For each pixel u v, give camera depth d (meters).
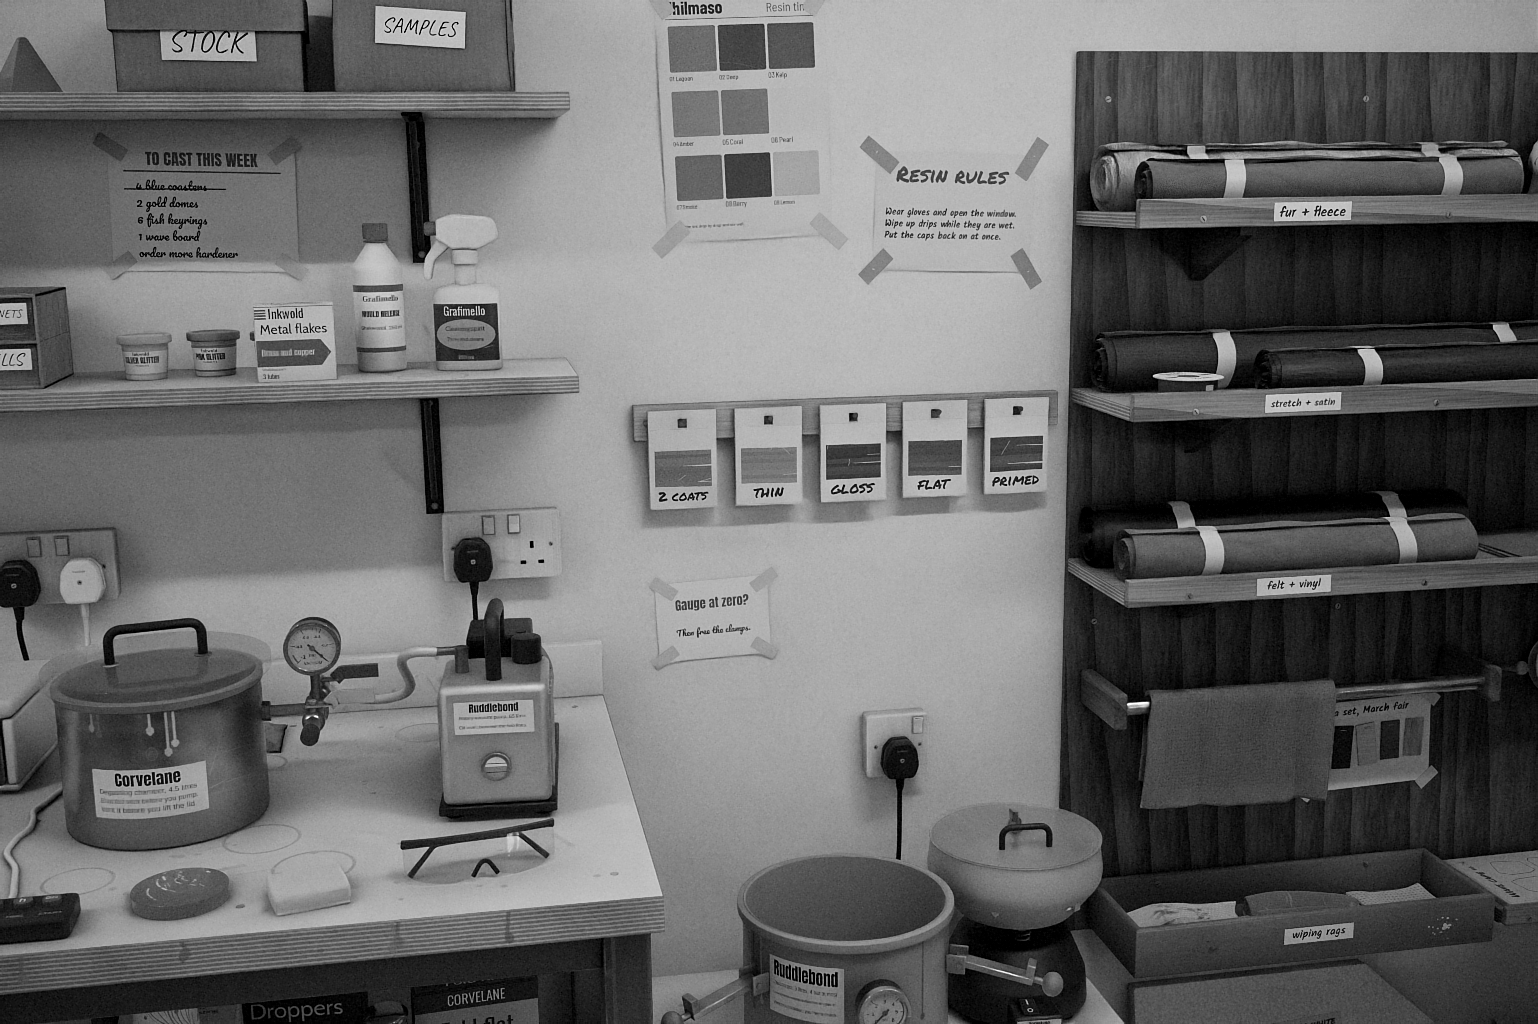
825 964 1.802
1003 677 2.242
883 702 2.216
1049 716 2.265
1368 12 2.163
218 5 1.731
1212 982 2.364
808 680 2.190
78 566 1.936
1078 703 2.256
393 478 2.038
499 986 1.999
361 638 2.068
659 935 2.218
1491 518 2.322
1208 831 2.331
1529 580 2.118
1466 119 2.203
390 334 1.893
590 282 2.039
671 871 2.204
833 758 2.217
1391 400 2.034
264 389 1.787
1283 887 2.356
